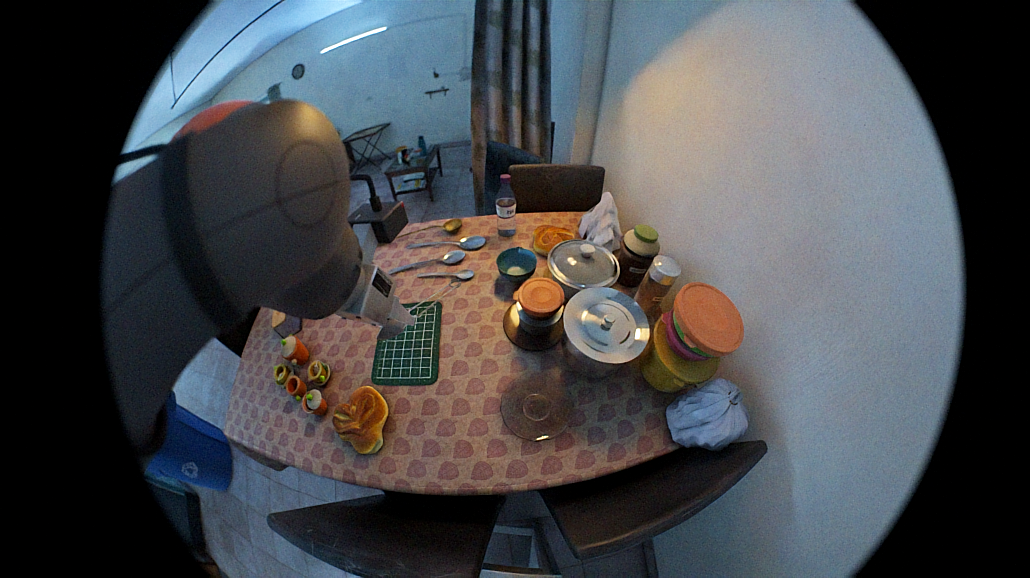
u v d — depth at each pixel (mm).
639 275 666
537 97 1009
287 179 62
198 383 686
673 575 395
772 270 335
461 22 2041
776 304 328
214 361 904
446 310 633
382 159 3503
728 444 319
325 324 569
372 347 543
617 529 215
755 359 378
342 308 197
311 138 72
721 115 364
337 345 532
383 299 238
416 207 2340
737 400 308
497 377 524
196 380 688
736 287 439
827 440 153
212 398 697
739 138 341
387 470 359
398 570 144
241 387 368
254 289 59
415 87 2729
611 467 397
